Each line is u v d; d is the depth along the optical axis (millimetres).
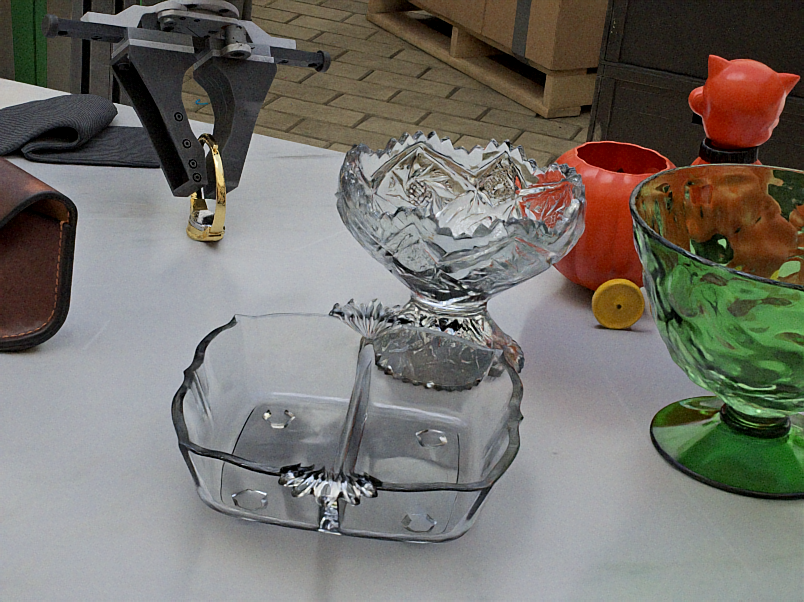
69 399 804
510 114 3662
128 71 991
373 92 3703
